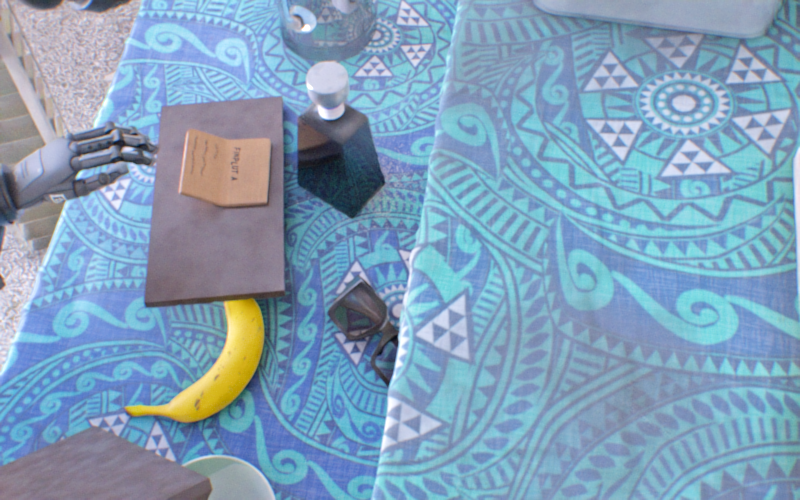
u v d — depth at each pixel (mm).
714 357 670
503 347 680
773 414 649
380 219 1163
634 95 782
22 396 1069
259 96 1262
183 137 1205
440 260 714
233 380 1037
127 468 885
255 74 1280
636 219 726
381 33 1306
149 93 1269
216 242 1109
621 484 629
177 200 1147
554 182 745
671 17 821
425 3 1330
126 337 1099
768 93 780
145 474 858
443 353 679
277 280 1075
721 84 785
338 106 1059
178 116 1226
